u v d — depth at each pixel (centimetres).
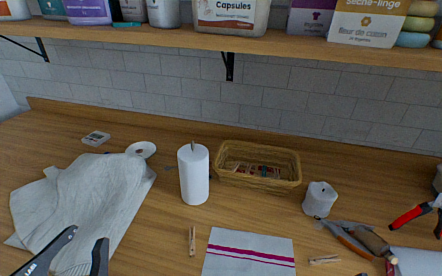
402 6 37.7
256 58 67.8
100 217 48.3
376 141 73.0
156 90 82.6
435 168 71.5
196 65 73.6
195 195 56.6
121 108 91.5
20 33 55.1
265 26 48.0
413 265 45.7
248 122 80.8
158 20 52.2
